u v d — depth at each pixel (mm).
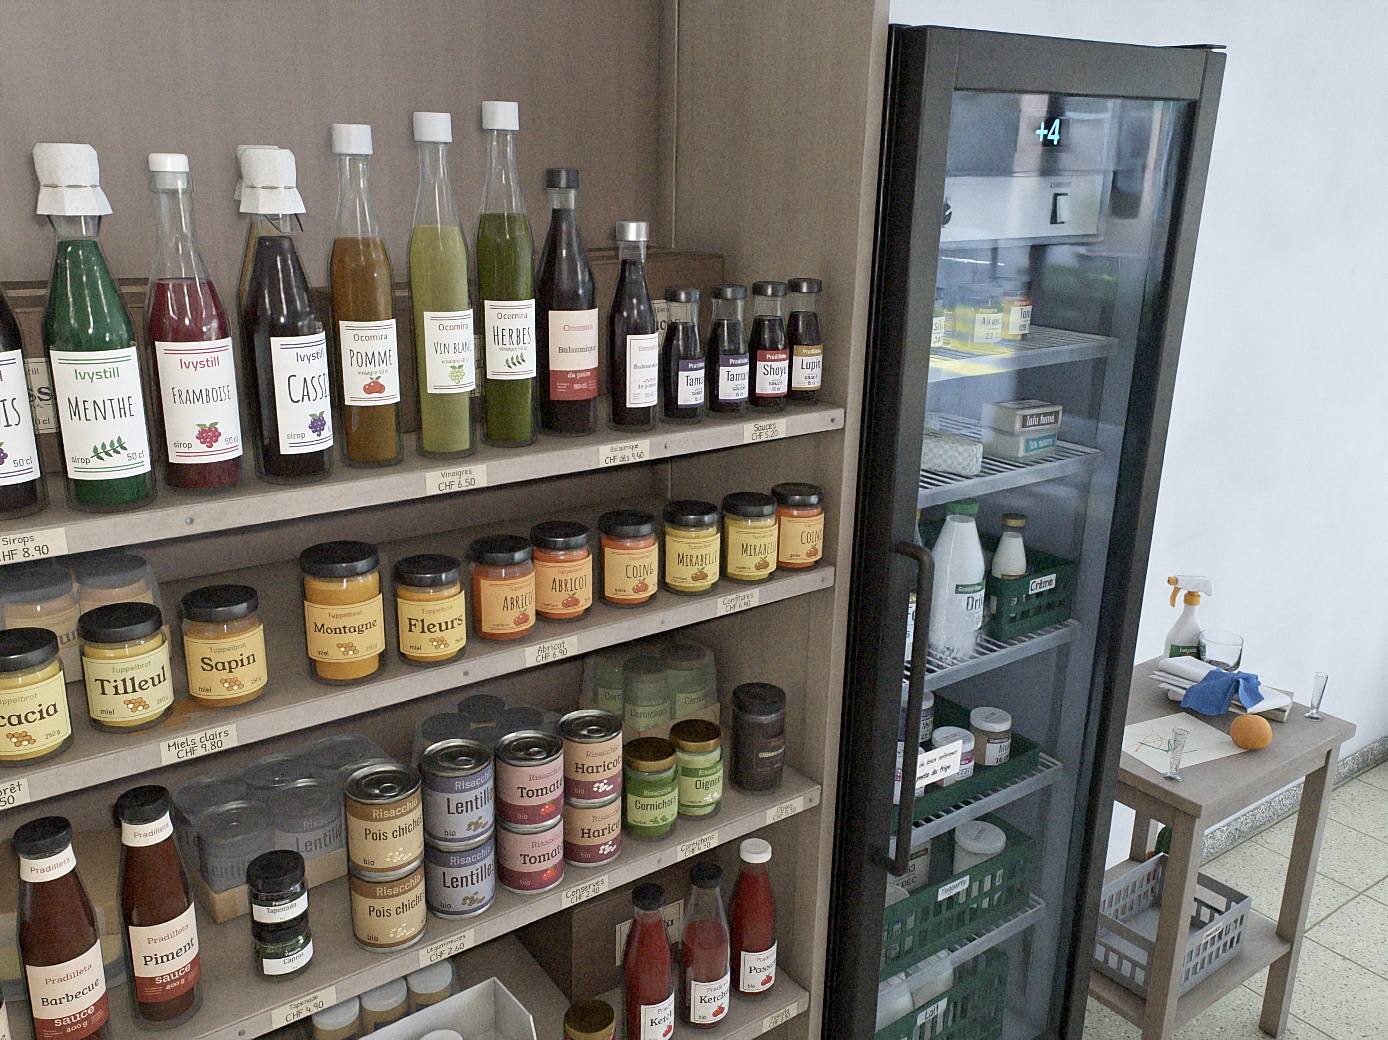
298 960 1199
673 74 1583
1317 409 3042
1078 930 2017
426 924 1283
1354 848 3375
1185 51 1572
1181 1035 2648
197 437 1003
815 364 1409
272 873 1174
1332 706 3569
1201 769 2248
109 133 1240
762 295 1346
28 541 928
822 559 1507
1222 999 2763
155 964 1109
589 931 1619
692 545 1355
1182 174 1652
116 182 1254
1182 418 2679
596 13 1530
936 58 1311
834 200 1387
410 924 1247
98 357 931
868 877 1620
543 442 1227
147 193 1274
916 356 1414
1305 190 2736
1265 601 3145
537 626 1283
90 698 1031
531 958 1733
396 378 1107
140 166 1264
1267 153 2605
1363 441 3241
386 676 1158
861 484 1489
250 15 1290
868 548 1499
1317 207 2786
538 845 1324
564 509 1688
